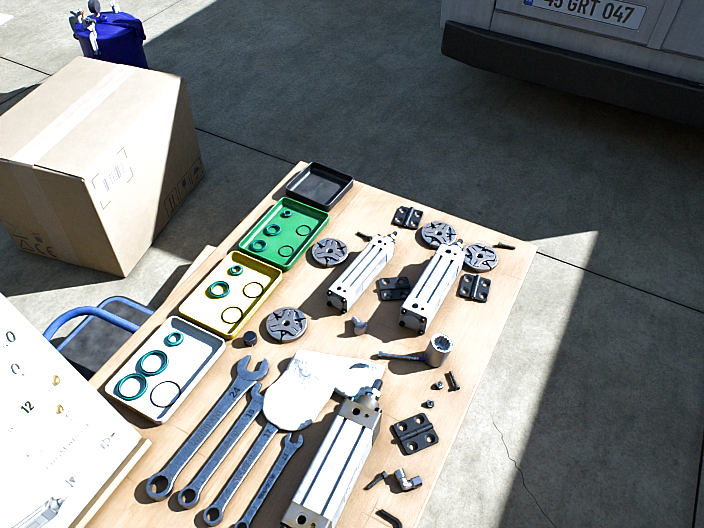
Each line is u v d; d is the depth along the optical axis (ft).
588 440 6.088
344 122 9.925
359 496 2.812
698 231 8.276
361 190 4.348
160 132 7.414
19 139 6.618
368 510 2.768
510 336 6.970
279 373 3.267
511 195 8.723
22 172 6.420
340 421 2.853
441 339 3.302
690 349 6.896
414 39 11.999
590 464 5.912
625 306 7.319
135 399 3.123
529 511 5.582
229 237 3.985
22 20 12.209
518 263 3.876
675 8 7.634
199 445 2.937
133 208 7.226
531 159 9.333
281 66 11.149
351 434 2.808
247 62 11.225
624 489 5.745
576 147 9.577
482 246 3.929
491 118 10.099
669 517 5.571
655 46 8.055
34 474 2.524
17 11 12.485
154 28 12.089
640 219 8.422
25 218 7.103
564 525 5.501
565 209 8.535
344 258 3.828
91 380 3.212
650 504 5.651
